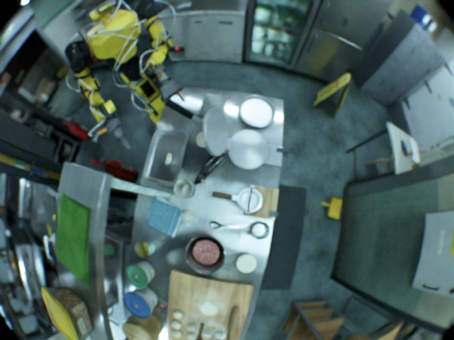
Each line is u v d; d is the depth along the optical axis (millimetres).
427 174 455
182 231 666
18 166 222
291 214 1495
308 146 1664
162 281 607
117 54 505
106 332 164
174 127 776
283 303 1278
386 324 907
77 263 199
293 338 944
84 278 193
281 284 1330
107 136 1696
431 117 806
